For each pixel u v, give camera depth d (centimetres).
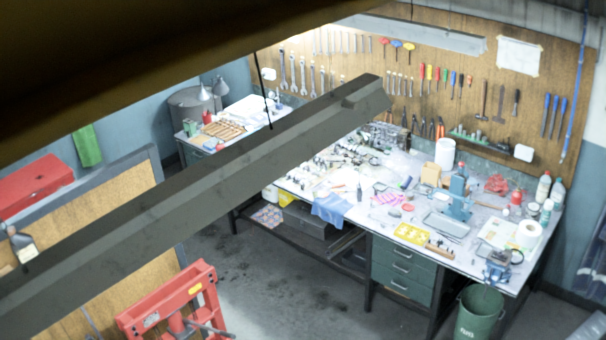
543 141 303.8
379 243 318.4
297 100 459.4
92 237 82.2
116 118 491.4
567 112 281.4
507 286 256.6
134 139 517.8
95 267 81.7
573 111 272.8
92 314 215.8
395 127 379.1
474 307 329.9
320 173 369.2
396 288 327.1
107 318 223.9
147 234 89.0
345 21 264.0
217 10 15.9
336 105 122.6
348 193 345.4
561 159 289.6
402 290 323.7
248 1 16.7
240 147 105.9
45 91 11.9
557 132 293.1
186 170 99.3
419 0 325.8
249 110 462.9
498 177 343.5
